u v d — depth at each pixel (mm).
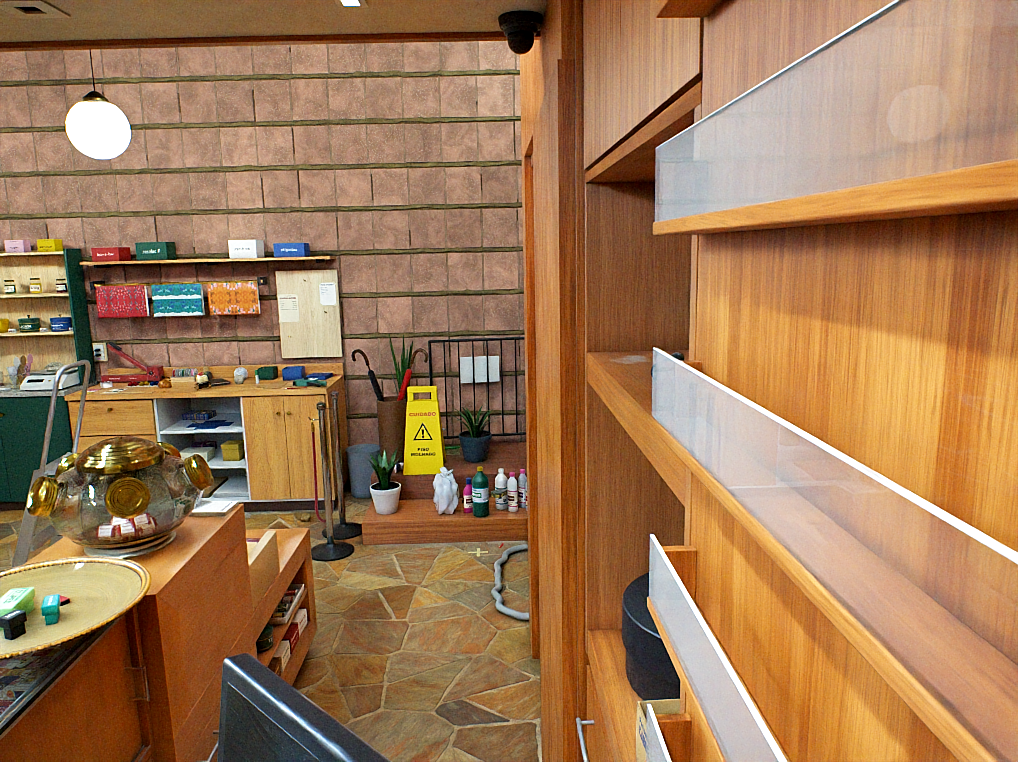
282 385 5129
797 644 471
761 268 518
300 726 622
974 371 291
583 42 1383
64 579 1773
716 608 643
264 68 5183
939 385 314
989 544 221
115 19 1728
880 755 370
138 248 5179
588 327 1466
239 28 1825
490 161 5345
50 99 5183
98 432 4997
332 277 5420
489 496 4946
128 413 4978
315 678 3129
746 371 553
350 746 591
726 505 466
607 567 1560
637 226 1432
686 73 688
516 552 4404
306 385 5087
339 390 5398
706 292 650
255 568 2519
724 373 606
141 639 1781
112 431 4998
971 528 233
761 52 506
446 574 4124
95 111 3651
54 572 1788
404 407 5159
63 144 5241
